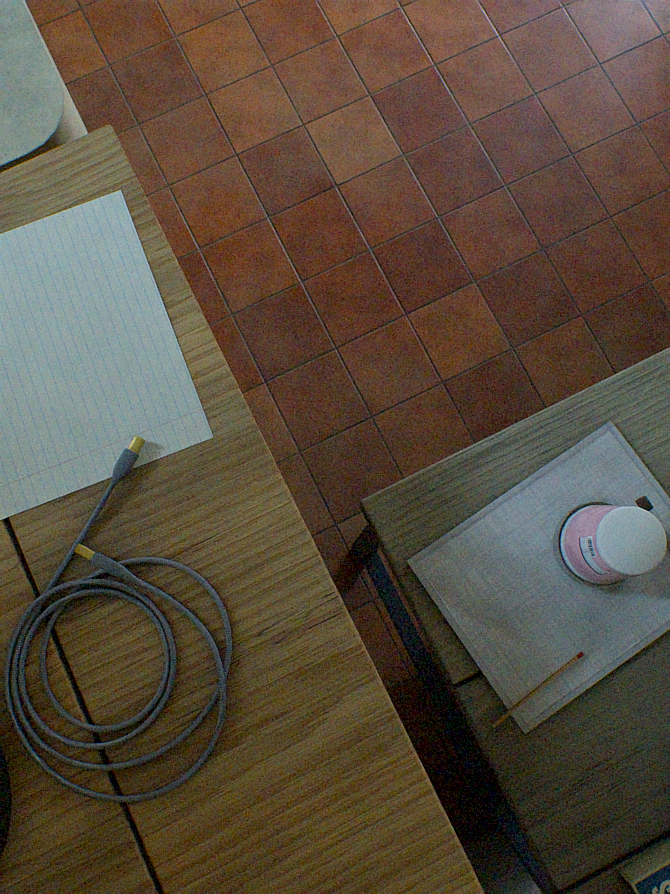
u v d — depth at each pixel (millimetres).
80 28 1576
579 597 588
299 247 1483
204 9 1581
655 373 623
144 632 493
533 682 577
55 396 522
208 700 485
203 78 1552
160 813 473
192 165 1516
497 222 1485
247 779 476
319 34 1568
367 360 1439
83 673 489
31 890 466
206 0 1585
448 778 1302
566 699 575
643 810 563
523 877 1064
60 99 586
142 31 1573
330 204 1498
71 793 476
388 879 465
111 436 517
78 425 518
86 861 469
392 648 1343
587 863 557
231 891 465
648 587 589
